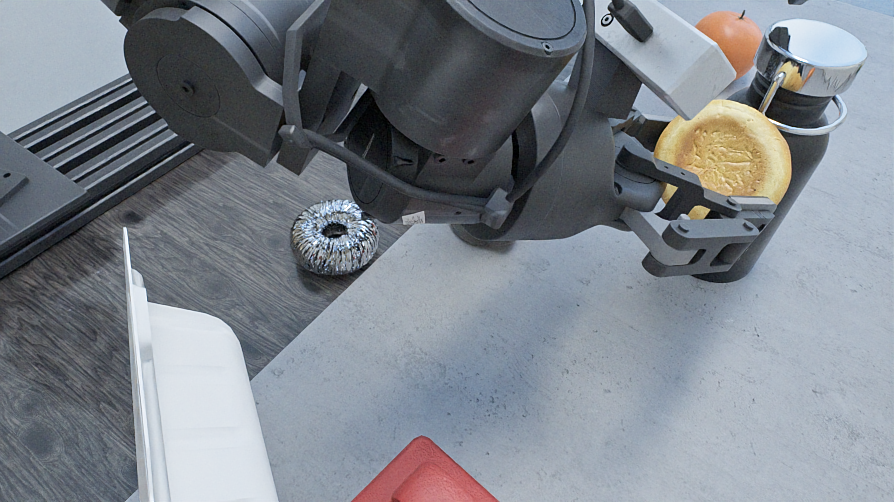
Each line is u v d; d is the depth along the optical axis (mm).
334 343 413
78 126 527
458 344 416
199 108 221
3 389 383
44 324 417
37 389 384
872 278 467
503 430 374
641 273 464
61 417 372
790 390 399
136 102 543
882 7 784
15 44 806
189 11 195
